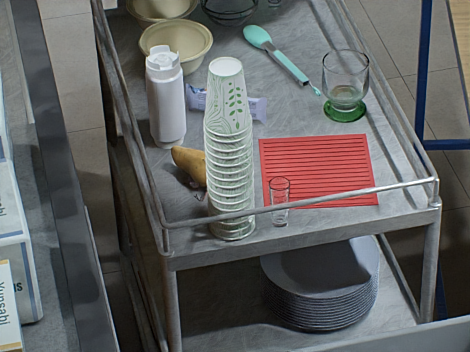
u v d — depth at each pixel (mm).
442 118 4028
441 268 3556
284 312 2669
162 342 2658
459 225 3678
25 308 1610
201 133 2633
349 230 2412
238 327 2702
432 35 4349
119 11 2944
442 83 4157
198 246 2395
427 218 2438
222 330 2698
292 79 2755
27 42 2049
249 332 2691
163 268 2374
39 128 1891
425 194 2480
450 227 3673
